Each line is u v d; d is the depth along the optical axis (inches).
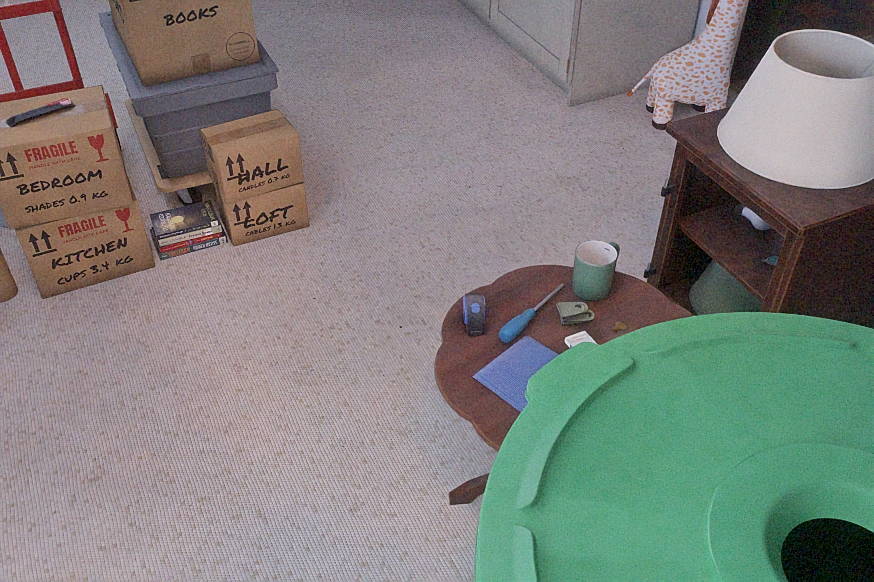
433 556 69.71
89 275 93.83
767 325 40.98
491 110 122.75
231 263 97.45
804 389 37.95
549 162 112.71
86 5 149.98
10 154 82.23
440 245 99.79
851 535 46.75
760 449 35.50
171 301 92.70
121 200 89.54
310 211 104.79
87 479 75.43
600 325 65.93
